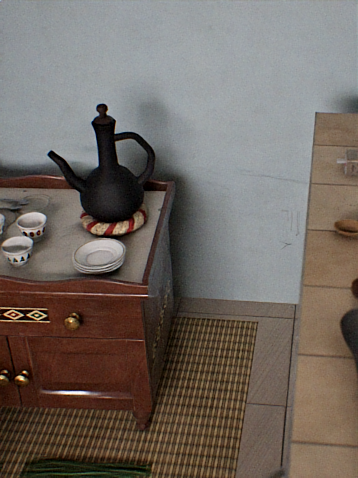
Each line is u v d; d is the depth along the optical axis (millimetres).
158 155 2064
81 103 2003
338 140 1572
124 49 1913
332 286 1180
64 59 1942
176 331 2180
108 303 1649
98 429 1887
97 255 1691
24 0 1870
